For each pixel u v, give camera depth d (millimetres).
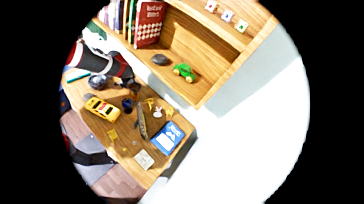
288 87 367
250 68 480
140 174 641
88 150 1120
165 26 588
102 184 1013
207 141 752
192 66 643
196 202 338
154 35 597
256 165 260
